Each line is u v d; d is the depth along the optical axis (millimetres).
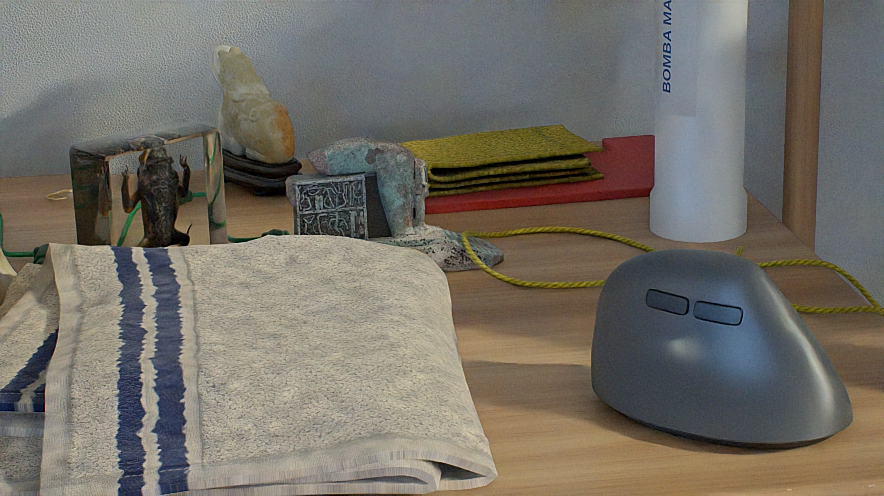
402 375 741
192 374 743
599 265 961
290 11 1186
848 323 868
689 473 715
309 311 810
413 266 864
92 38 1174
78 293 861
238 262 873
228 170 1122
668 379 753
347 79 1205
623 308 775
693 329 750
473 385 807
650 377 758
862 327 863
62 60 1176
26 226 1058
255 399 727
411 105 1216
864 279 1299
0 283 904
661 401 750
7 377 776
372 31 1197
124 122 1194
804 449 733
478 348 851
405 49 1204
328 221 944
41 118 1186
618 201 1073
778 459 725
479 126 1227
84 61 1178
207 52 1187
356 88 1208
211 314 810
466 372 822
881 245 1293
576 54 1221
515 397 793
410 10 1197
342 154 934
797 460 723
